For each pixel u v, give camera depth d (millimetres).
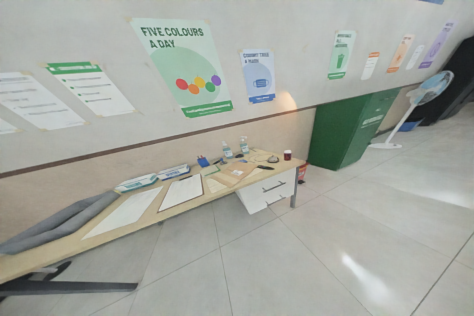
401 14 941
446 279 439
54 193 666
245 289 532
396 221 669
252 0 566
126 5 441
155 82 585
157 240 906
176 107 677
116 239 1012
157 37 510
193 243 814
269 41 683
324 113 1082
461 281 428
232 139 943
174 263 711
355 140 1024
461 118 2011
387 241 589
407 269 484
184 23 519
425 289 428
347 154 1120
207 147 893
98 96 534
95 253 915
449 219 622
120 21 454
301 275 536
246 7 570
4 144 502
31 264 314
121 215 451
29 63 426
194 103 701
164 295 574
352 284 477
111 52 484
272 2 598
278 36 688
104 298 616
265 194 623
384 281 467
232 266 630
